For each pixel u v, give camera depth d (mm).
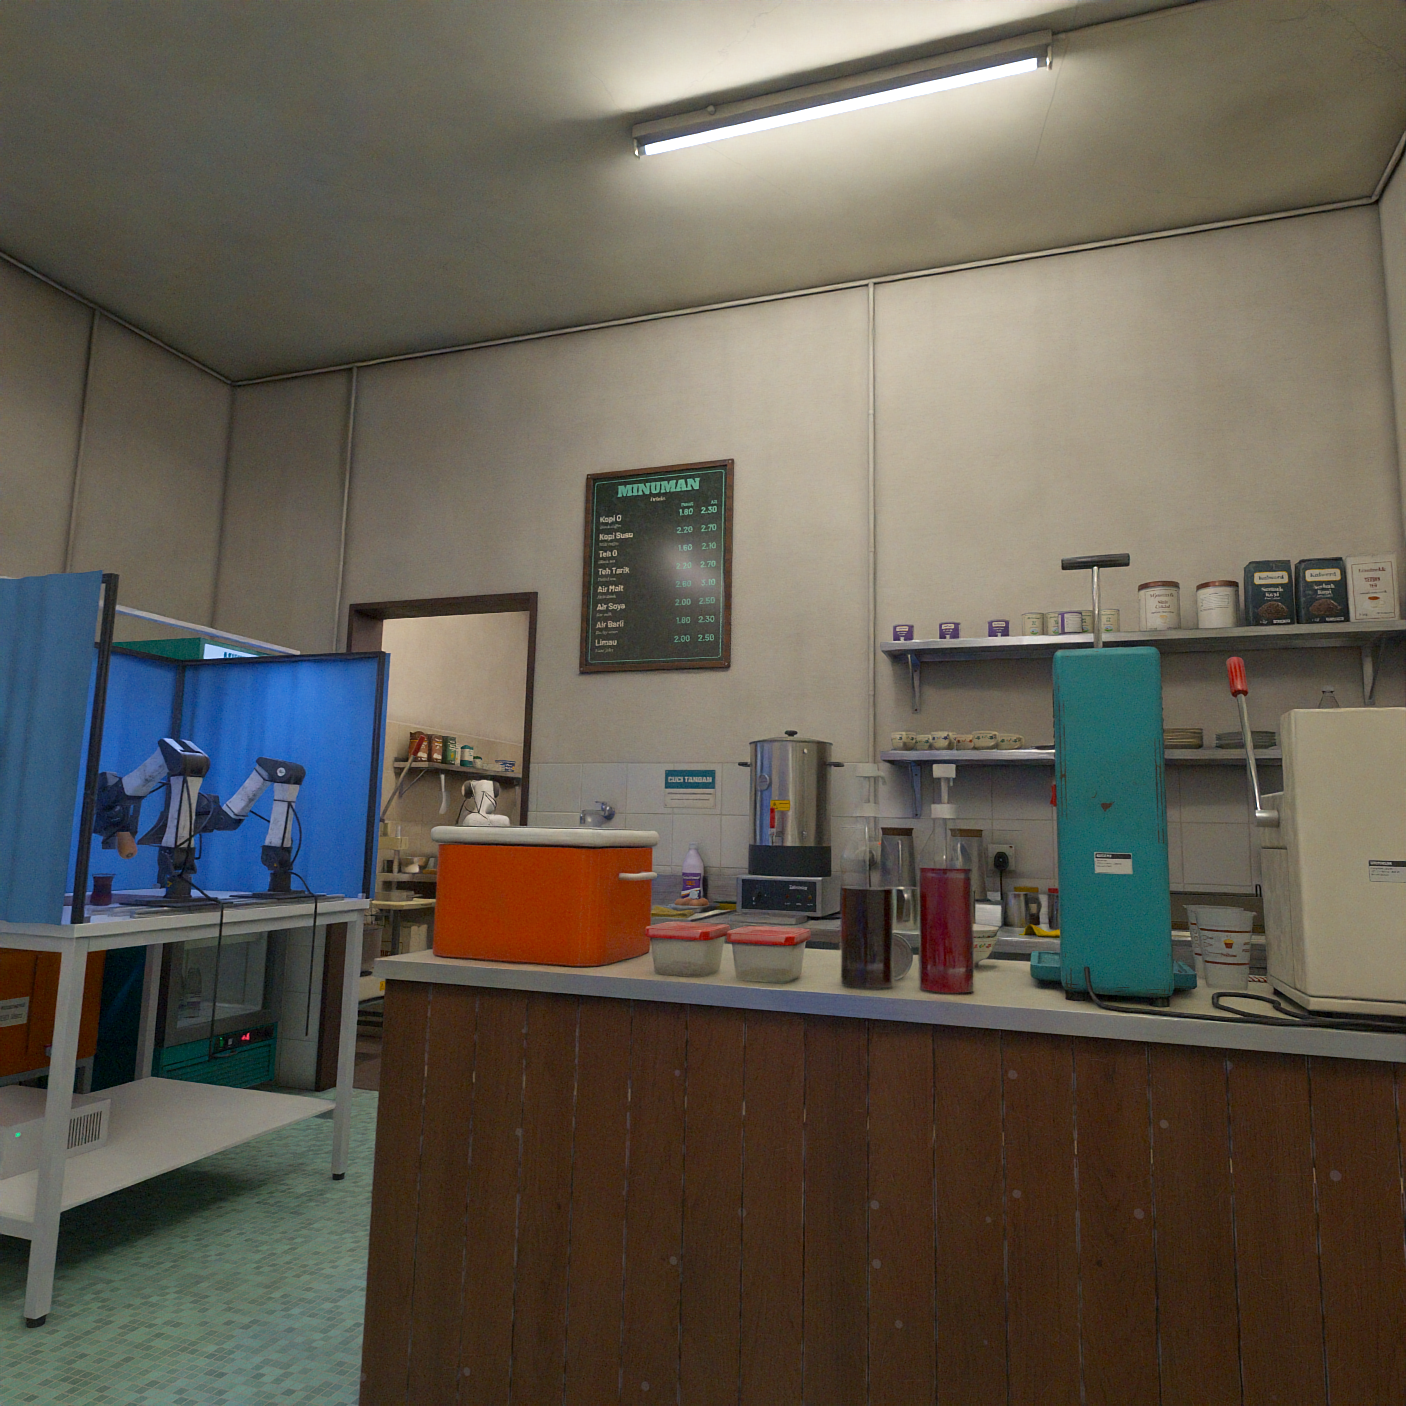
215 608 4772
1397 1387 1188
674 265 3809
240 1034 4028
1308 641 3204
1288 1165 1254
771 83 2875
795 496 3869
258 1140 3544
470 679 6904
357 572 4520
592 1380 1510
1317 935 1328
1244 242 3448
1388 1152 1222
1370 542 3197
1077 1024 1340
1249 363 3390
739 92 2913
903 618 3664
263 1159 3345
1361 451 3241
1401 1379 1188
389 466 4542
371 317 4250
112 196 3464
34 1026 3288
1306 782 1357
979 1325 1345
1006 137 3075
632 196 3401
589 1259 1537
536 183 3344
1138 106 2933
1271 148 3097
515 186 3362
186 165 3292
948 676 3582
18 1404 1917
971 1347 1345
